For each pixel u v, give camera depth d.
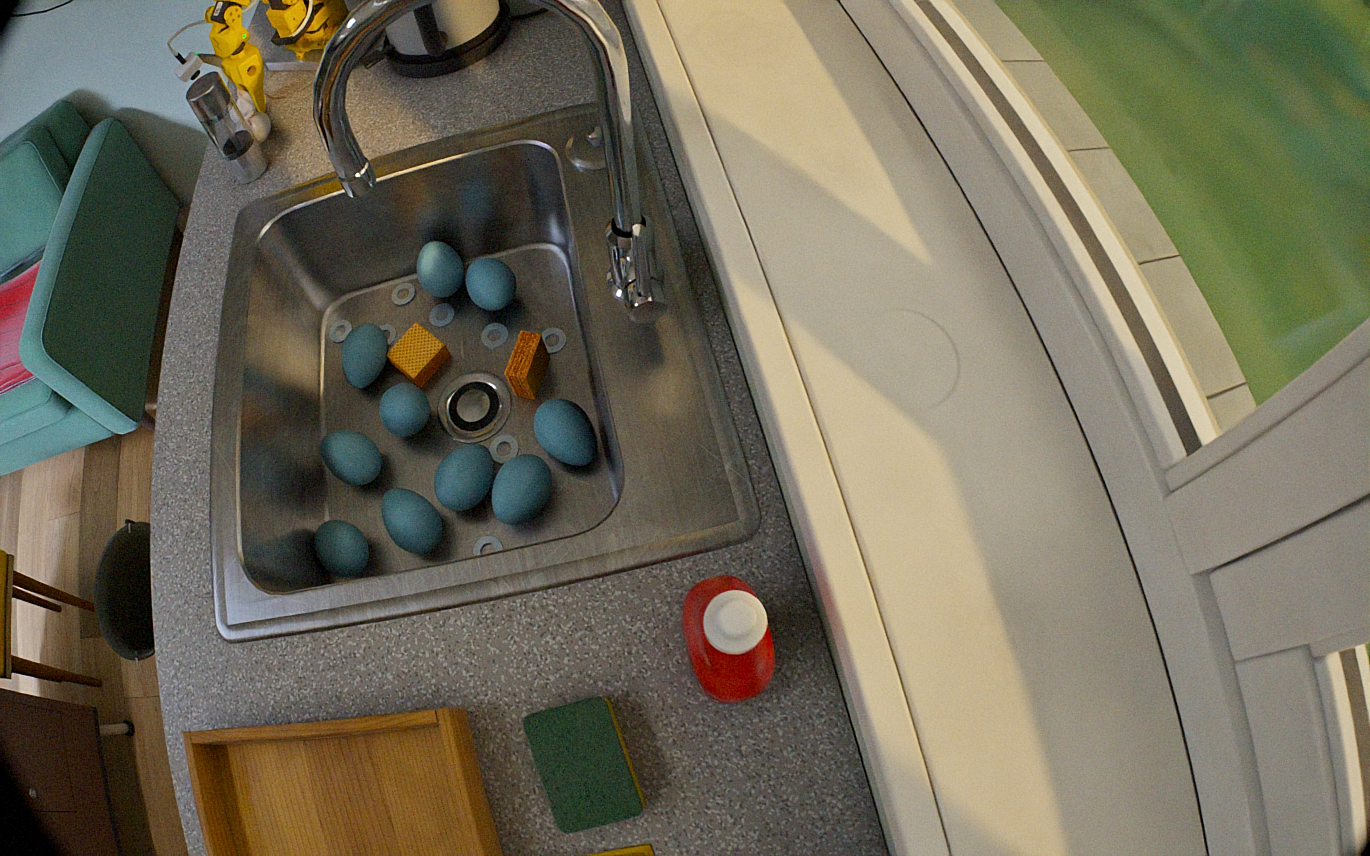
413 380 0.788
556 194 0.791
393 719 0.439
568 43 0.817
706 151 0.510
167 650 0.491
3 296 1.179
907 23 0.510
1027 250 0.436
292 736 0.420
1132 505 0.375
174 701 0.471
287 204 0.706
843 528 0.392
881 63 0.564
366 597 0.527
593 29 0.386
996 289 0.463
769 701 0.505
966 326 0.449
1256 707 0.277
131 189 1.406
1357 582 0.207
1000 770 0.331
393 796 0.452
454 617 0.526
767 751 0.488
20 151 1.047
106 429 1.352
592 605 0.534
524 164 0.767
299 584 0.618
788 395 0.426
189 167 1.655
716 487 0.574
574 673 0.511
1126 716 0.340
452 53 0.780
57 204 1.212
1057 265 0.412
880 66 0.561
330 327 0.833
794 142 0.515
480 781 0.463
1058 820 0.316
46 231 1.228
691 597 0.400
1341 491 0.209
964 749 0.338
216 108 0.614
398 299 0.846
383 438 0.770
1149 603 0.366
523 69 0.795
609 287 0.647
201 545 0.538
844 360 0.437
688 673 0.513
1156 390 0.360
